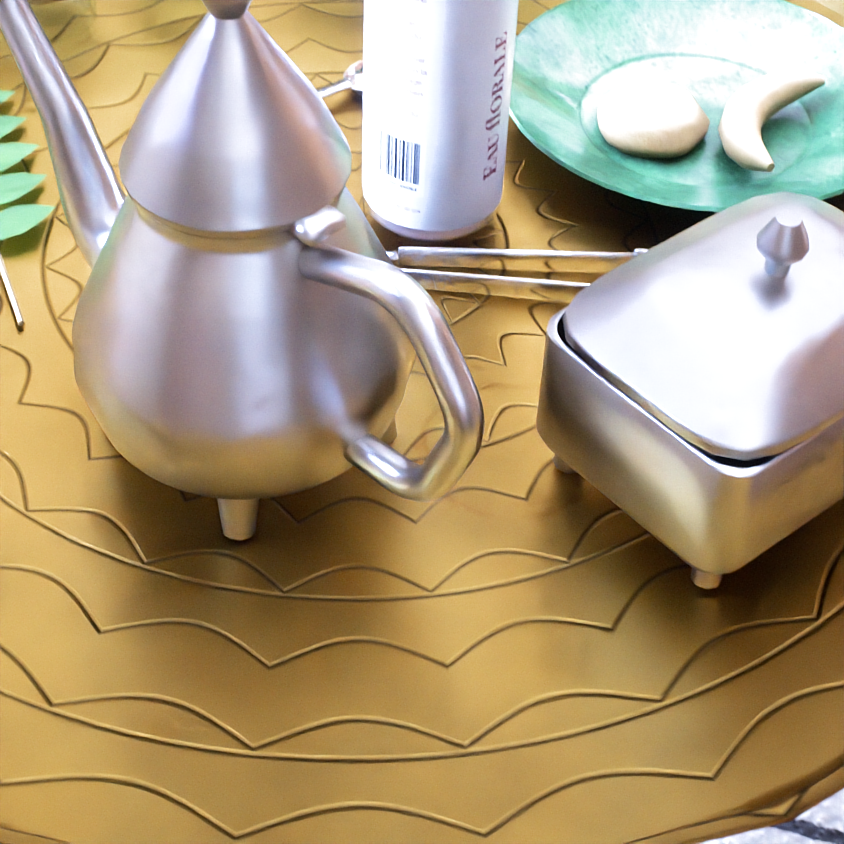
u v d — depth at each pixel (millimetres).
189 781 487
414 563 548
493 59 604
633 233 675
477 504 568
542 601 538
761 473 495
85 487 568
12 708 504
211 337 499
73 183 575
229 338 499
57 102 565
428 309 469
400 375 537
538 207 685
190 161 476
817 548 558
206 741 497
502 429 593
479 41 594
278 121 476
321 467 532
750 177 694
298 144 481
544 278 653
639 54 754
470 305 640
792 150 708
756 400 497
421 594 539
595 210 685
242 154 474
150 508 562
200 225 481
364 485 572
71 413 593
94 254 581
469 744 499
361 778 489
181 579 541
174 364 505
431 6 581
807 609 539
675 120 695
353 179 695
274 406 509
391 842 475
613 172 681
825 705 513
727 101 733
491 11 589
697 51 757
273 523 559
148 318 505
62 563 544
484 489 573
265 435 512
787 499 519
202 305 496
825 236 542
